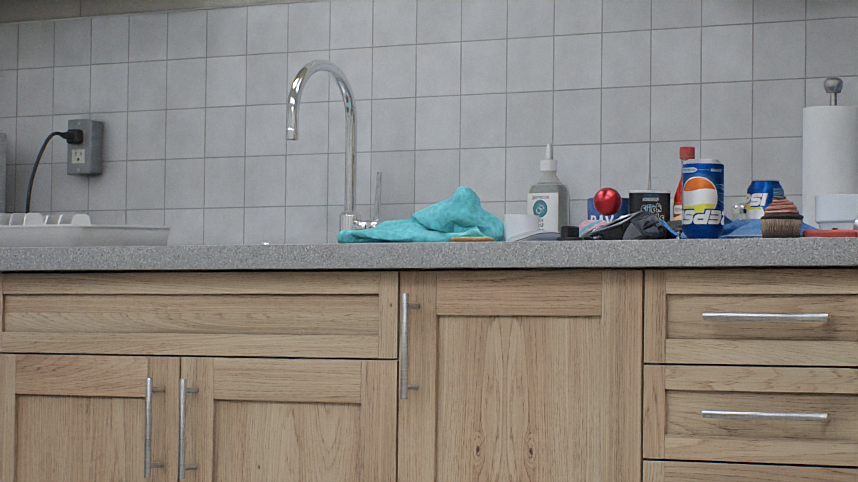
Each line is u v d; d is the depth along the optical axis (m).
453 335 4.030
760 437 3.737
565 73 4.604
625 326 3.857
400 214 4.782
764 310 3.743
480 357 4.002
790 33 4.368
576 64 4.592
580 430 3.900
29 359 4.493
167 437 4.320
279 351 4.202
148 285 4.356
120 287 4.389
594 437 3.886
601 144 4.557
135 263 4.322
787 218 3.719
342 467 4.133
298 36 4.928
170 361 4.323
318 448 4.161
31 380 4.489
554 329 3.932
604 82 4.560
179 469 4.247
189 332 4.314
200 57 5.054
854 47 4.303
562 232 3.923
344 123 4.860
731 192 4.415
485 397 3.994
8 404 4.515
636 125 4.521
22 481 4.500
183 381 4.253
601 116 4.560
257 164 4.967
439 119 4.745
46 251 4.430
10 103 5.319
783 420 3.718
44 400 4.481
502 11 4.681
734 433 3.760
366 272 4.116
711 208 3.767
